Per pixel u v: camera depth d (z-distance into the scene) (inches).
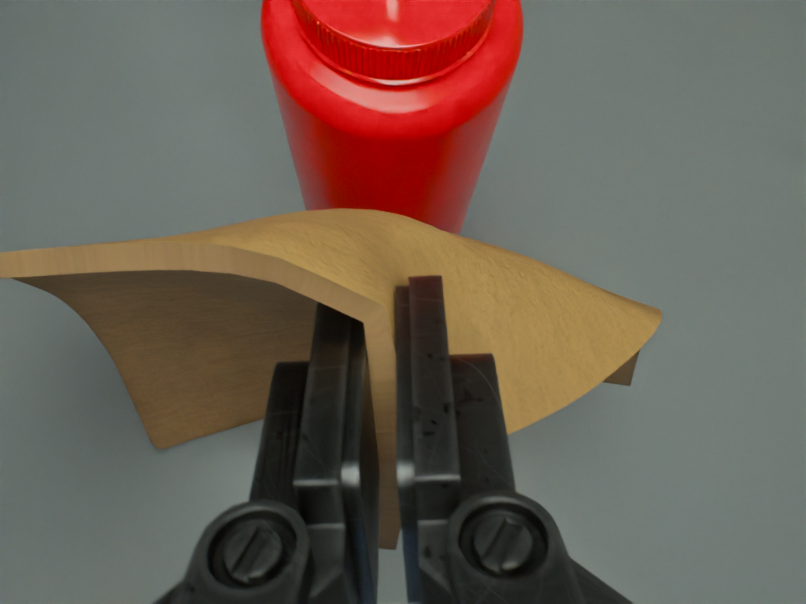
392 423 4.16
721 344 15.47
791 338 15.55
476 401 3.75
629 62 17.18
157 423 14.31
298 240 3.84
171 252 3.87
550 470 14.68
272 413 3.75
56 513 14.19
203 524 14.22
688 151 16.62
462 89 7.39
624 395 15.12
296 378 3.95
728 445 14.92
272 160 16.26
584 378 5.99
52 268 4.17
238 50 16.95
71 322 15.18
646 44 17.32
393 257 4.44
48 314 15.21
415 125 7.41
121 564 13.99
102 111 16.45
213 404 14.35
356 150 7.90
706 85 17.08
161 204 15.91
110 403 14.77
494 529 2.91
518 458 14.73
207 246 3.77
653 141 16.66
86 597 13.82
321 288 3.66
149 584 13.91
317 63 7.37
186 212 15.88
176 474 14.45
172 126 16.40
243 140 16.36
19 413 14.67
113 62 16.78
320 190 9.71
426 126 7.45
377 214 5.03
